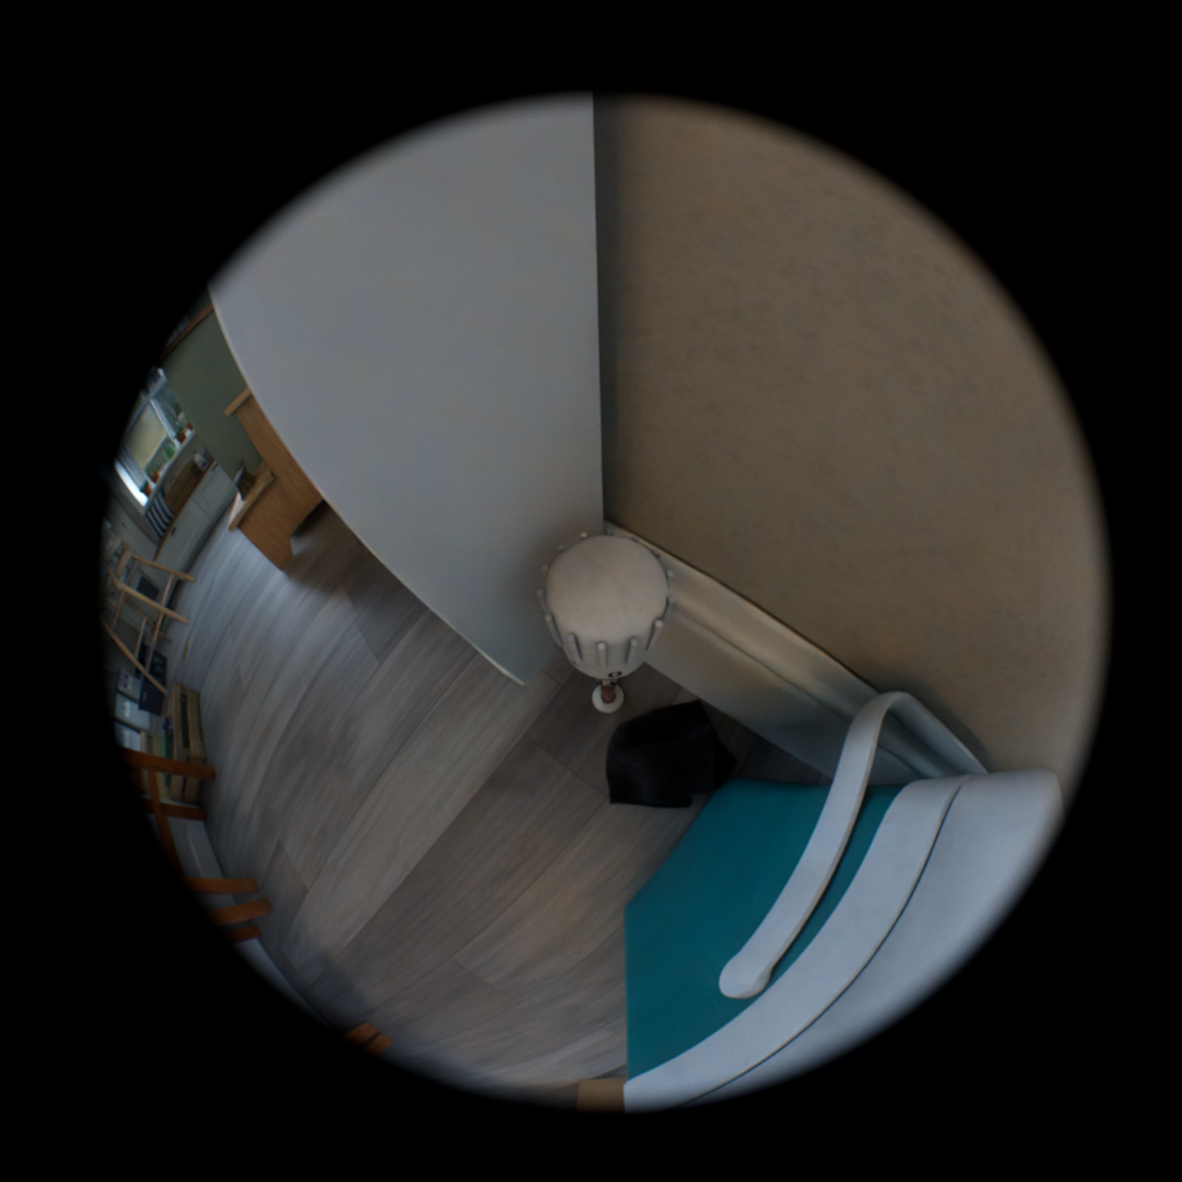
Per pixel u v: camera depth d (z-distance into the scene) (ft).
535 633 0.539
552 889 0.742
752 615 0.602
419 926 0.548
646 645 0.364
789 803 0.478
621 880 0.766
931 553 0.232
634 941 0.448
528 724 1.071
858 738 0.354
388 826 0.799
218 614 1.299
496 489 0.271
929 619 0.286
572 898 0.724
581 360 0.246
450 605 0.301
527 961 0.531
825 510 0.336
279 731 0.909
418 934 0.518
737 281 0.167
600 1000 0.406
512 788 0.946
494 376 0.185
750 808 0.610
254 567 1.577
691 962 0.252
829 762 0.791
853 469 0.262
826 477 0.300
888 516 0.262
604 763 1.001
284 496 1.273
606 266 0.216
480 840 0.830
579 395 0.281
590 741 1.042
